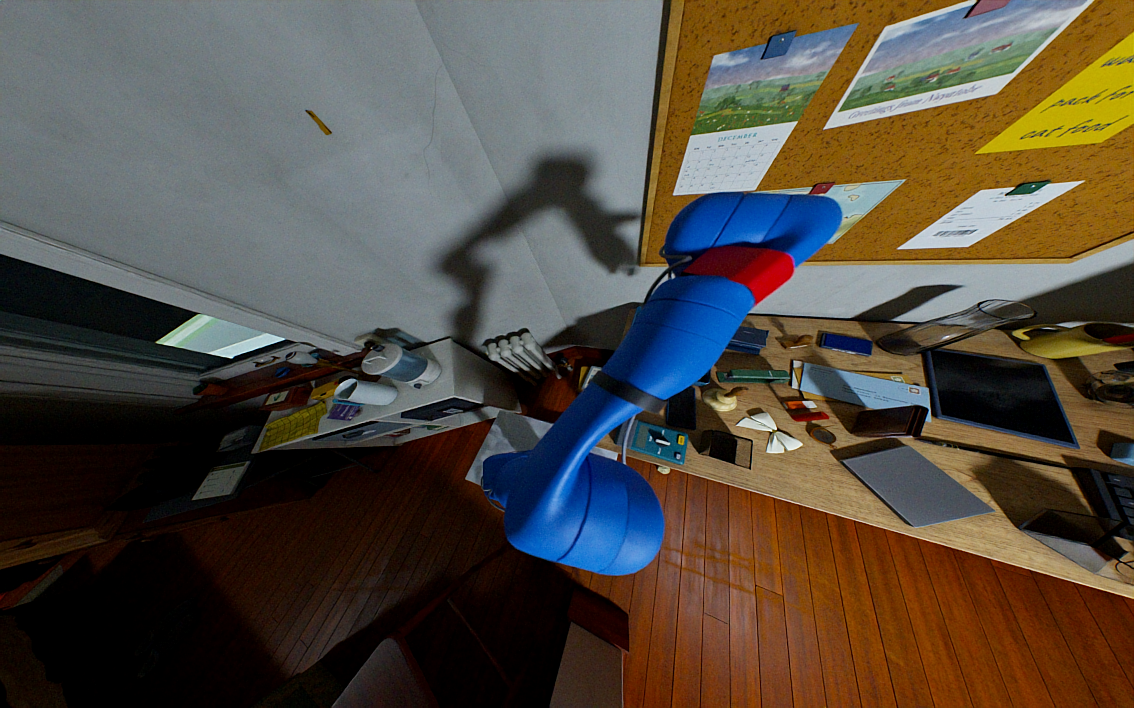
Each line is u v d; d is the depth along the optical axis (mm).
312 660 1042
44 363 802
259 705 861
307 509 1468
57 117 340
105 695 1151
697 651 812
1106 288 448
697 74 314
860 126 323
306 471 1369
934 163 339
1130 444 414
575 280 842
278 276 635
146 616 1324
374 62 359
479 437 1473
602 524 146
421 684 639
